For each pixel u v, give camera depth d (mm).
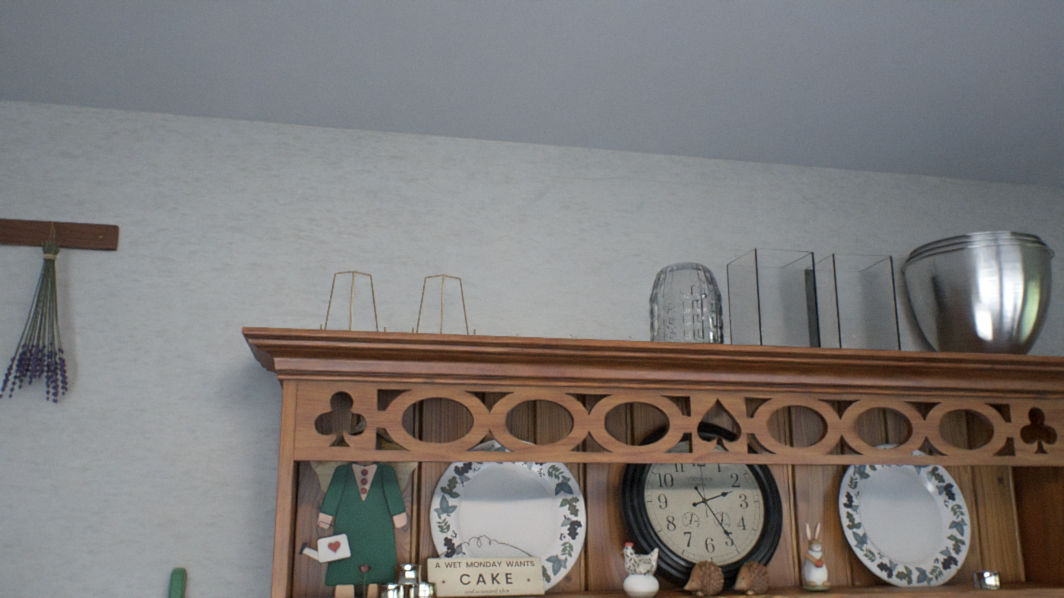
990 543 1753
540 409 1620
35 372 1416
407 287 1650
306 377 1385
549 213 1740
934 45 1399
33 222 1520
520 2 1275
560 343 1431
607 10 1296
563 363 1465
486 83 1515
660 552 1516
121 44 1385
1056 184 1999
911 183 1931
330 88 1531
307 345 1359
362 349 1382
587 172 1776
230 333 1565
